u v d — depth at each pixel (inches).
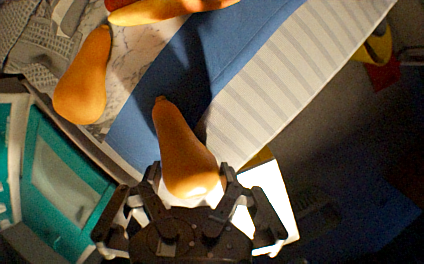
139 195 5.22
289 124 42.44
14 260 25.38
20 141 12.51
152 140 8.54
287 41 6.53
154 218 3.99
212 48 6.87
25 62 6.10
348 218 54.13
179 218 4.35
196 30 6.62
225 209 4.51
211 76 7.30
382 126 40.23
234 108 7.76
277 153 45.49
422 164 33.46
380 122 39.87
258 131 8.07
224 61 7.04
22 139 12.68
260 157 14.92
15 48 6.06
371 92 37.16
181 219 4.32
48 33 6.37
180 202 9.90
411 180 34.97
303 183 48.59
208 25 6.52
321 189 49.20
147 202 4.47
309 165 46.29
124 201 4.69
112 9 5.03
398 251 68.59
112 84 7.57
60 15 5.64
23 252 20.13
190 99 7.71
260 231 4.35
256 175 14.09
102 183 12.37
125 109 8.03
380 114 39.01
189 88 7.54
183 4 5.07
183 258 2.47
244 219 16.00
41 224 17.88
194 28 6.59
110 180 13.30
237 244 3.71
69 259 21.07
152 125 8.25
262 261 48.81
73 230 15.87
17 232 21.66
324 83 7.06
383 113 38.78
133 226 60.44
